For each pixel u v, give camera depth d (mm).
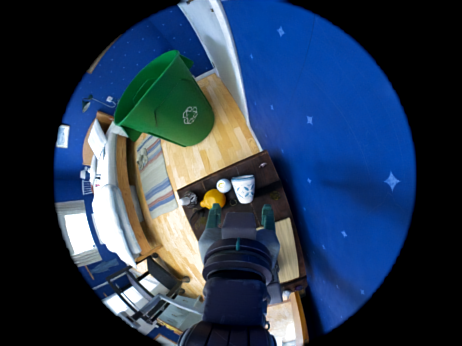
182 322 385
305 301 608
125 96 428
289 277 408
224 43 253
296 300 421
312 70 85
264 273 67
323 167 194
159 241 1180
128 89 416
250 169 482
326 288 197
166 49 493
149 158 1222
